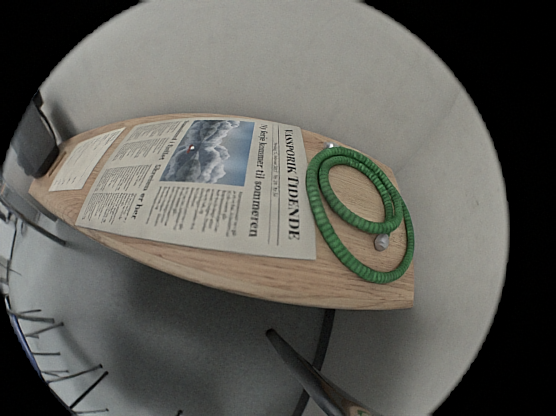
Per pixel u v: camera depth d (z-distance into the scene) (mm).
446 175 136
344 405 76
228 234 182
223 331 518
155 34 84
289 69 188
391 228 170
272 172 222
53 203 178
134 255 167
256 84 235
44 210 378
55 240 446
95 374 288
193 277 165
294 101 257
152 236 173
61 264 489
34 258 408
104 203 184
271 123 277
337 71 159
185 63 184
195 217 187
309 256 179
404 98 131
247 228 186
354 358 297
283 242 183
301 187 216
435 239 176
